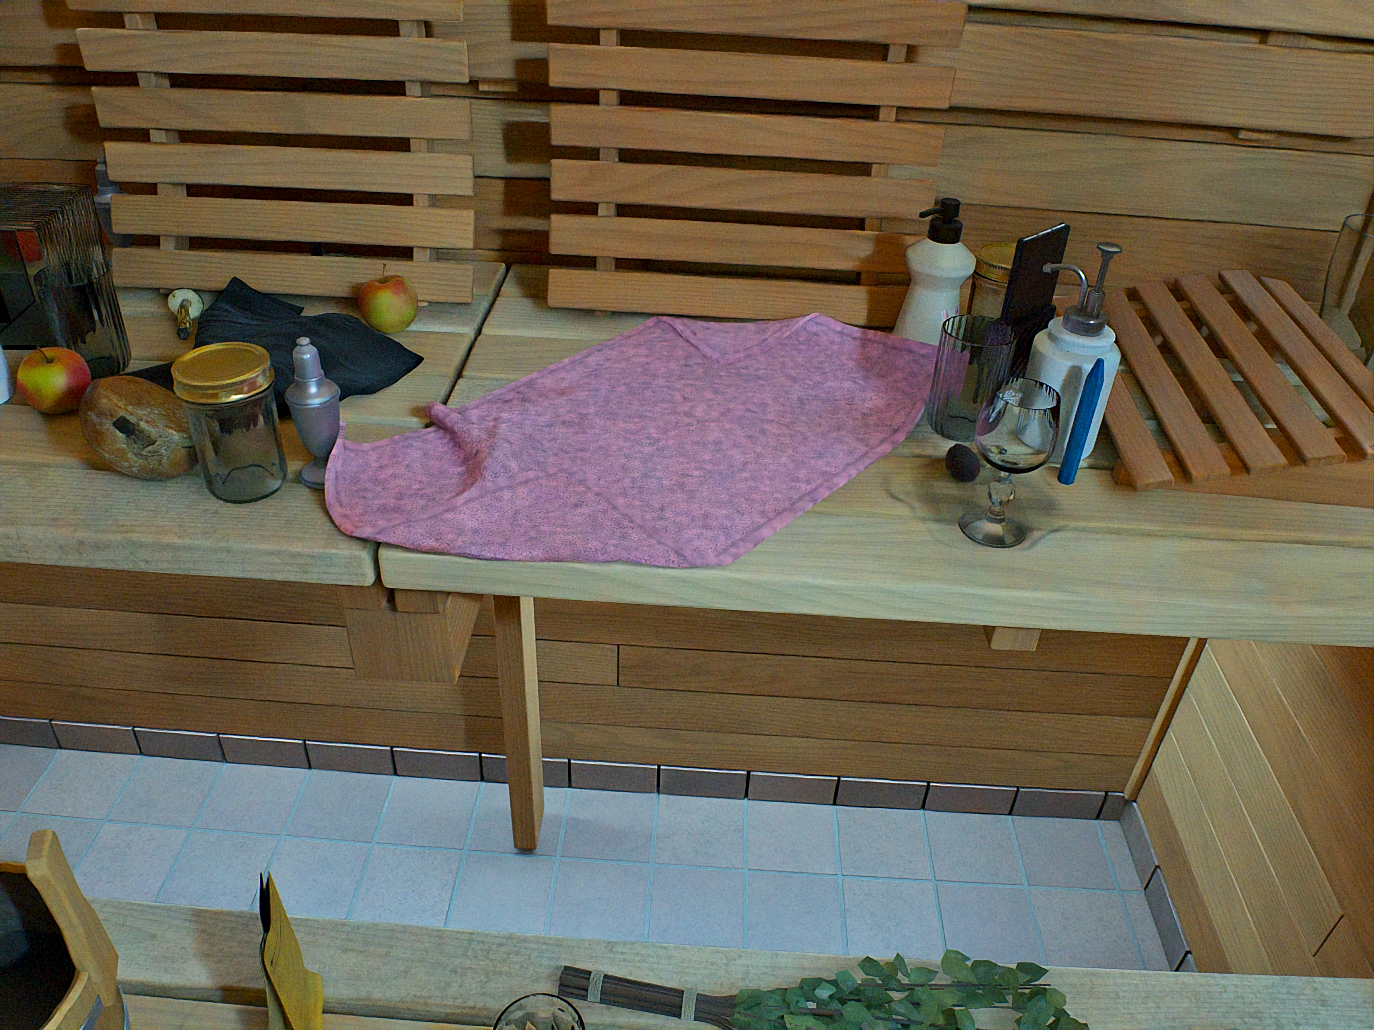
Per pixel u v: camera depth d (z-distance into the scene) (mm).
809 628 1587
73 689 1749
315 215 1113
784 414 979
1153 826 1676
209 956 1019
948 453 898
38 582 1613
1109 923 1636
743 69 1021
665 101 1157
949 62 1082
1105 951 1595
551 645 1633
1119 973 1043
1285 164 1158
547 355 1069
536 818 1674
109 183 1163
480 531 805
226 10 1007
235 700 1742
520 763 1578
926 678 1634
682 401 988
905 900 1660
